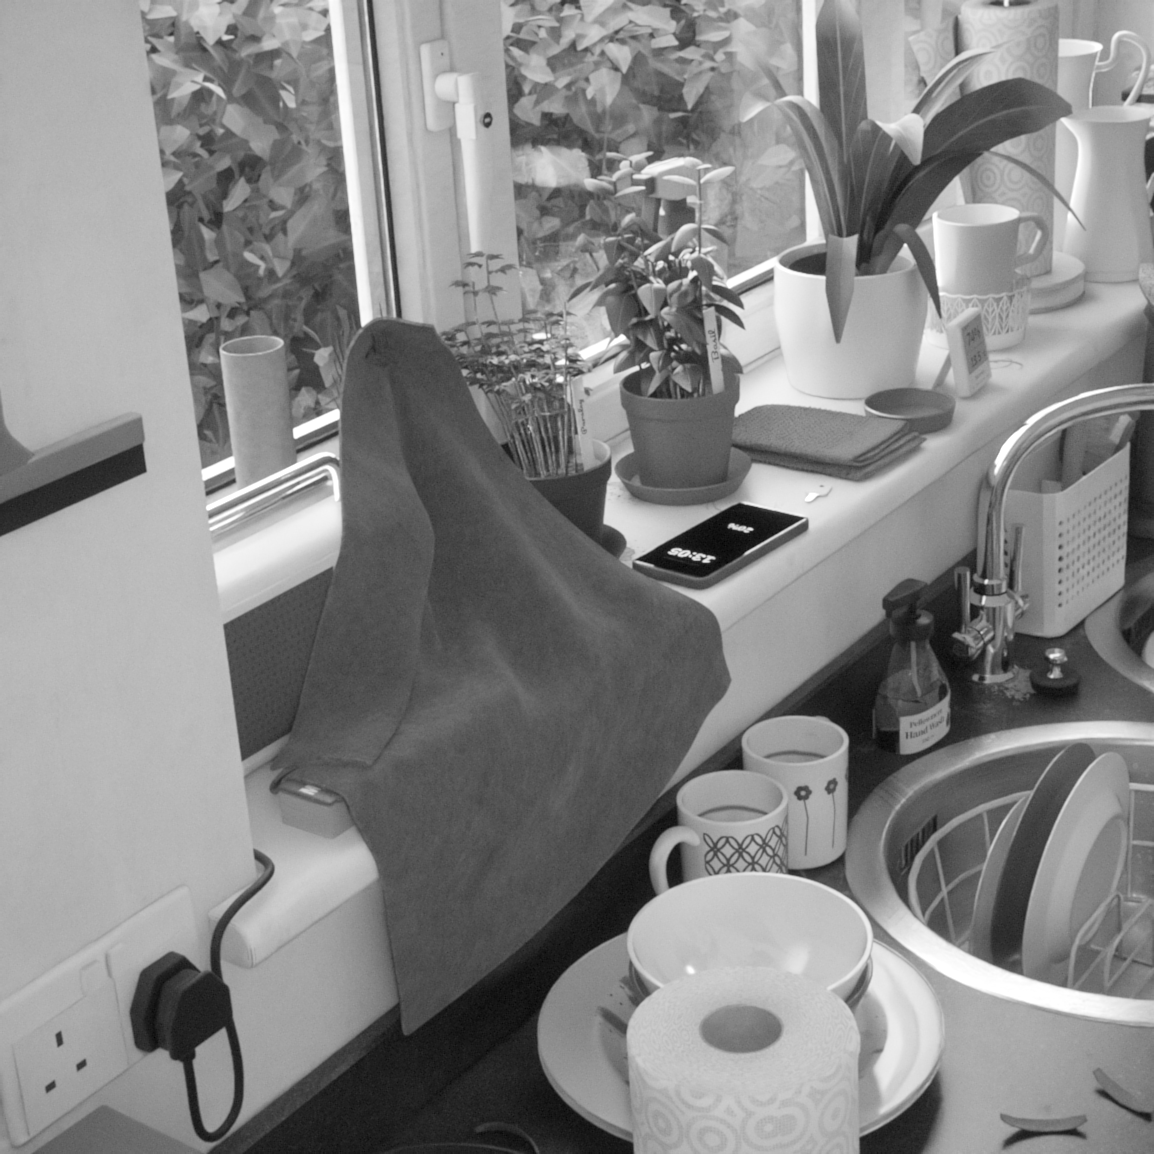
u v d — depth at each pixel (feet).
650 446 5.803
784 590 5.732
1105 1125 4.477
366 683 4.571
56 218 3.454
